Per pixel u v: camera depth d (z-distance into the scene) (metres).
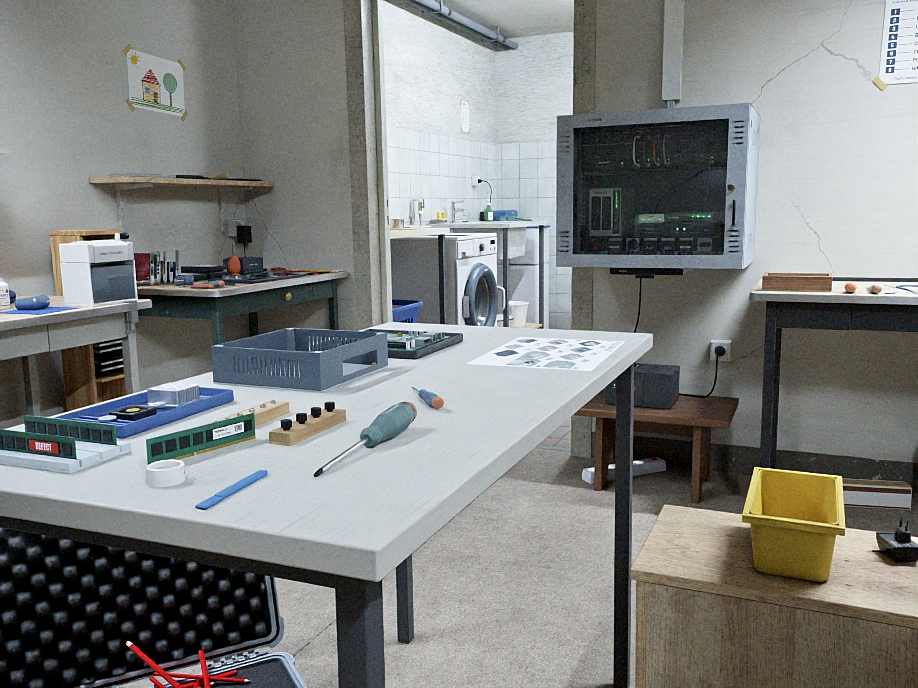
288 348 1.413
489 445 0.903
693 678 1.388
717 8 2.908
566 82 6.389
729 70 2.922
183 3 3.412
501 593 2.189
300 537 0.663
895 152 2.763
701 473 2.858
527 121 6.556
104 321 2.458
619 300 3.198
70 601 1.495
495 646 1.929
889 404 2.884
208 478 0.810
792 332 2.970
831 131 2.826
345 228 3.631
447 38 5.752
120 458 0.882
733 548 1.479
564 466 3.239
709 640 1.367
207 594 1.613
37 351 2.256
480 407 1.075
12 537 1.487
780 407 3.025
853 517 2.685
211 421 1.029
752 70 2.893
